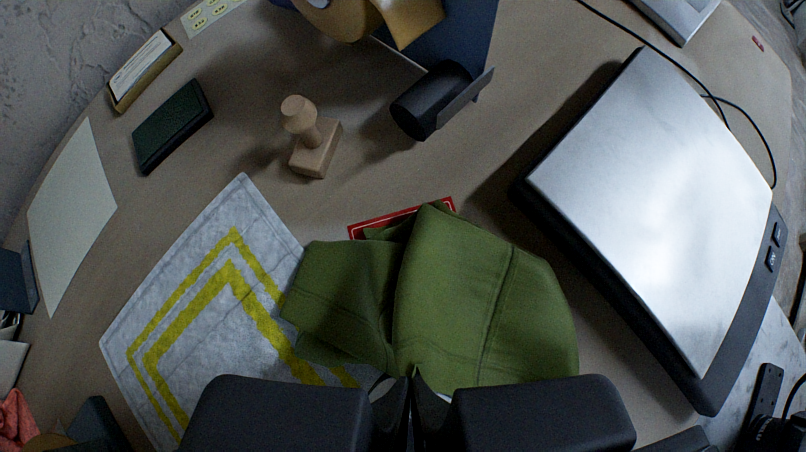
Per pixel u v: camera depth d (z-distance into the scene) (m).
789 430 0.133
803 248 0.995
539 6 0.291
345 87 0.267
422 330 0.150
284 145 0.254
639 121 0.208
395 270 0.188
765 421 0.181
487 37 0.184
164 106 0.261
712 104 0.256
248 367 0.207
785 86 0.271
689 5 0.284
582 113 0.220
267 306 0.219
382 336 0.159
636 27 0.285
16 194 0.262
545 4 0.292
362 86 0.266
